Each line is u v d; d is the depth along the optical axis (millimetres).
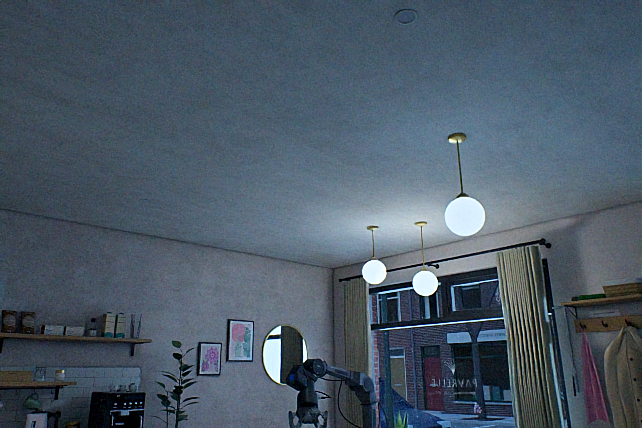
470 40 2037
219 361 4929
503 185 3590
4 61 2145
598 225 4124
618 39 2039
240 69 2215
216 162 3166
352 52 2106
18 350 3844
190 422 4616
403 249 5368
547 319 4097
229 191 3659
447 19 1916
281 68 2210
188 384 4450
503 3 1837
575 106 2544
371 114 2604
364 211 4127
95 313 4279
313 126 2723
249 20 1912
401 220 4373
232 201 3866
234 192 3679
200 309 4942
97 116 2600
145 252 4698
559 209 4120
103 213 4119
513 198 3855
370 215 4230
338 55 2125
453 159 3153
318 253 5508
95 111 2551
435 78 2295
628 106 2549
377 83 2330
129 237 4628
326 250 5381
